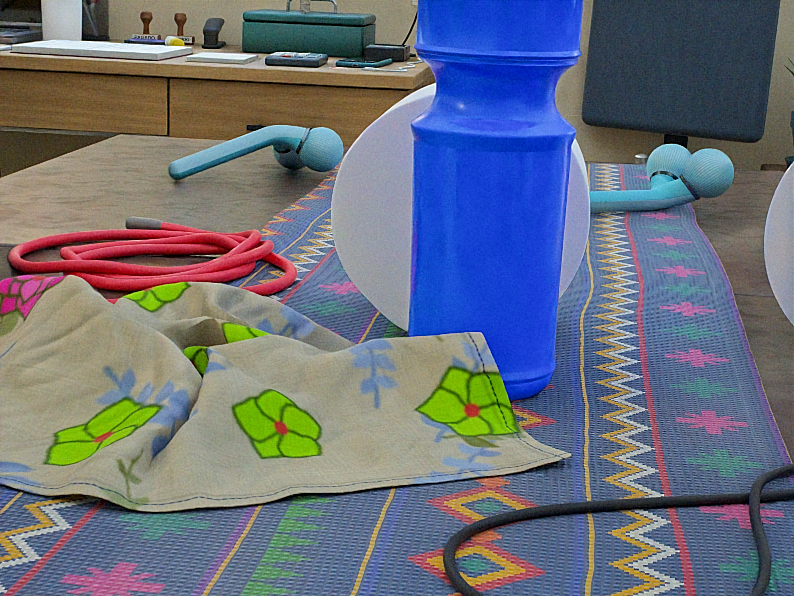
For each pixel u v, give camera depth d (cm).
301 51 299.0
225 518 52.3
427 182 65.8
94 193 119.5
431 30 64.3
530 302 66.2
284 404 60.5
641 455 60.7
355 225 76.4
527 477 57.7
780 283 77.4
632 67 303.2
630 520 53.6
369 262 76.8
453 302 66.0
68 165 133.8
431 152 65.3
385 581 47.6
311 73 262.8
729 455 60.9
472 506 54.4
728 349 77.8
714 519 53.8
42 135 333.1
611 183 135.0
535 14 62.8
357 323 80.5
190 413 58.9
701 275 96.1
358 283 77.1
